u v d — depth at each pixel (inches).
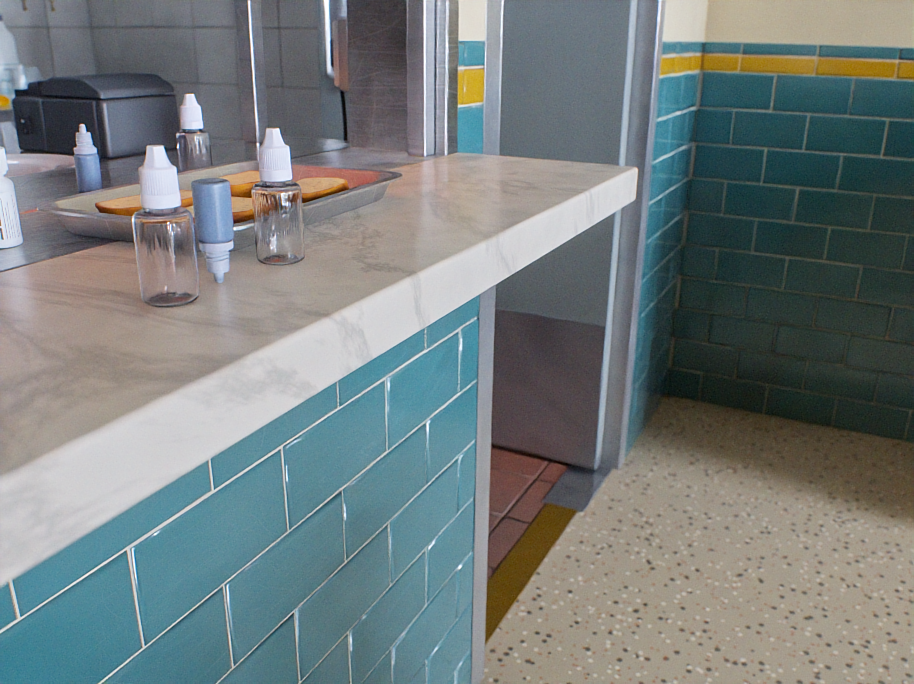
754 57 90.27
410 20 38.44
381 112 41.91
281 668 35.57
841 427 98.56
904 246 89.53
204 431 14.56
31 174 34.33
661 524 79.08
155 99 46.38
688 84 88.58
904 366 93.28
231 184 28.12
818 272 94.32
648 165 78.32
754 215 95.48
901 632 64.79
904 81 84.68
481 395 50.56
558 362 85.87
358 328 18.61
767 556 74.34
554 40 75.77
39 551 11.78
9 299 18.43
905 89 84.86
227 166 31.47
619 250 81.28
